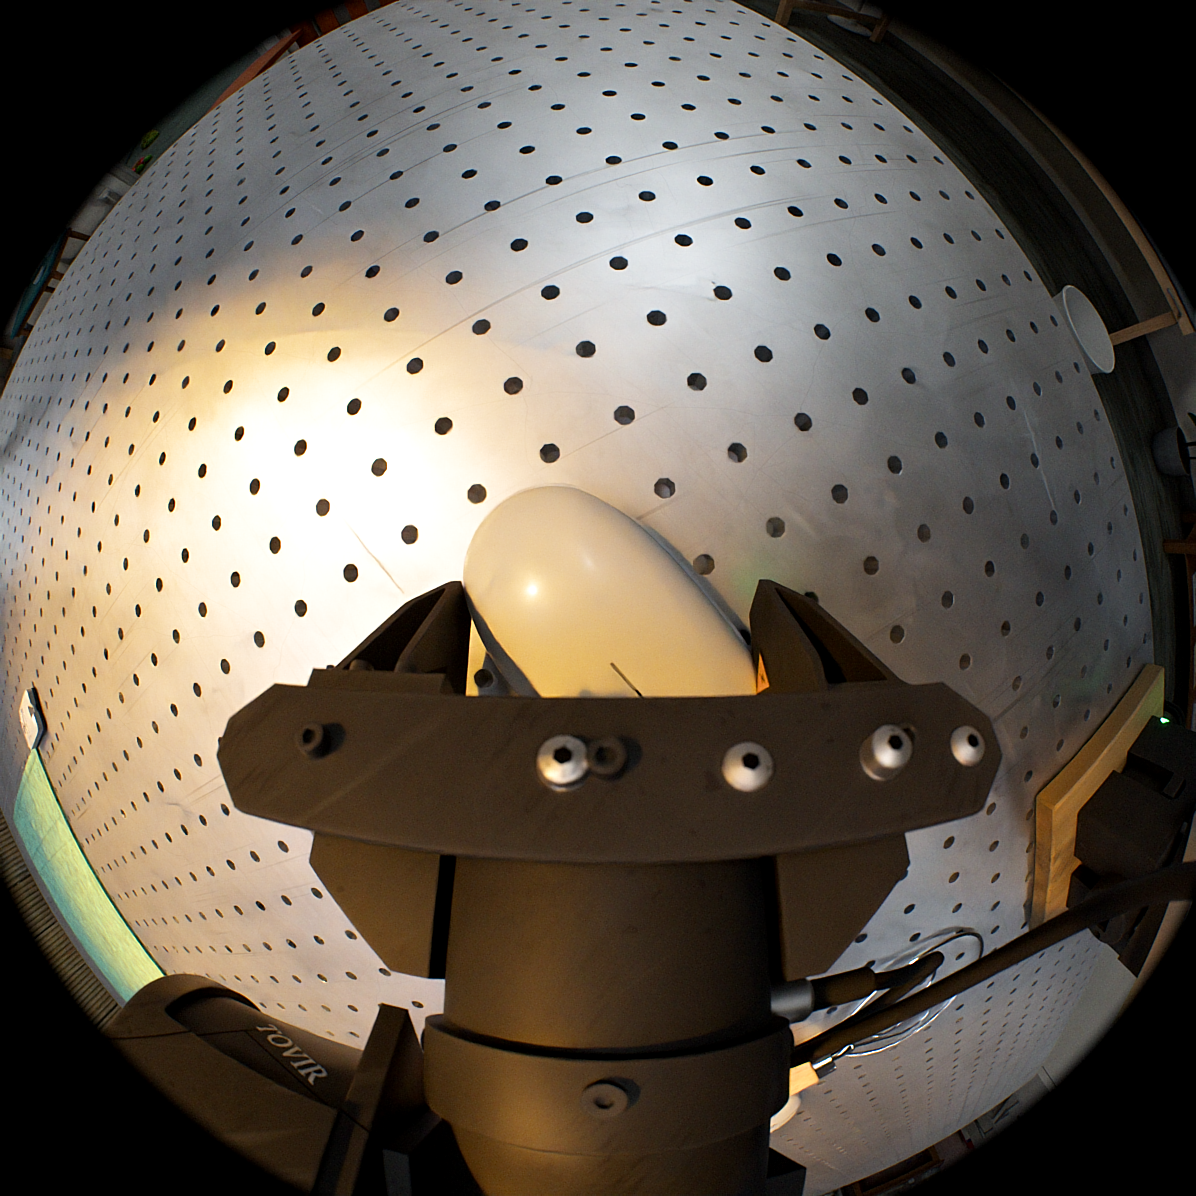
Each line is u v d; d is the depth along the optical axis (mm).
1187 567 745
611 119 128
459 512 145
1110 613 141
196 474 146
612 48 120
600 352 140
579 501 123
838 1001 65
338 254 136
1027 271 126
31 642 161
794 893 70
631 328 138
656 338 139
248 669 153
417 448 144
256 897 165
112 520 149
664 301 137
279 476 146
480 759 55
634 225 134
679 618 118
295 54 110
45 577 155
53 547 153
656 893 58
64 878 186
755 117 125
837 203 132
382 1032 52
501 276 137
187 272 136
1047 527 139
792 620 105
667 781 53
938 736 54
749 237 133
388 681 67
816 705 59
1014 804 151
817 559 144
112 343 140
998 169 751
